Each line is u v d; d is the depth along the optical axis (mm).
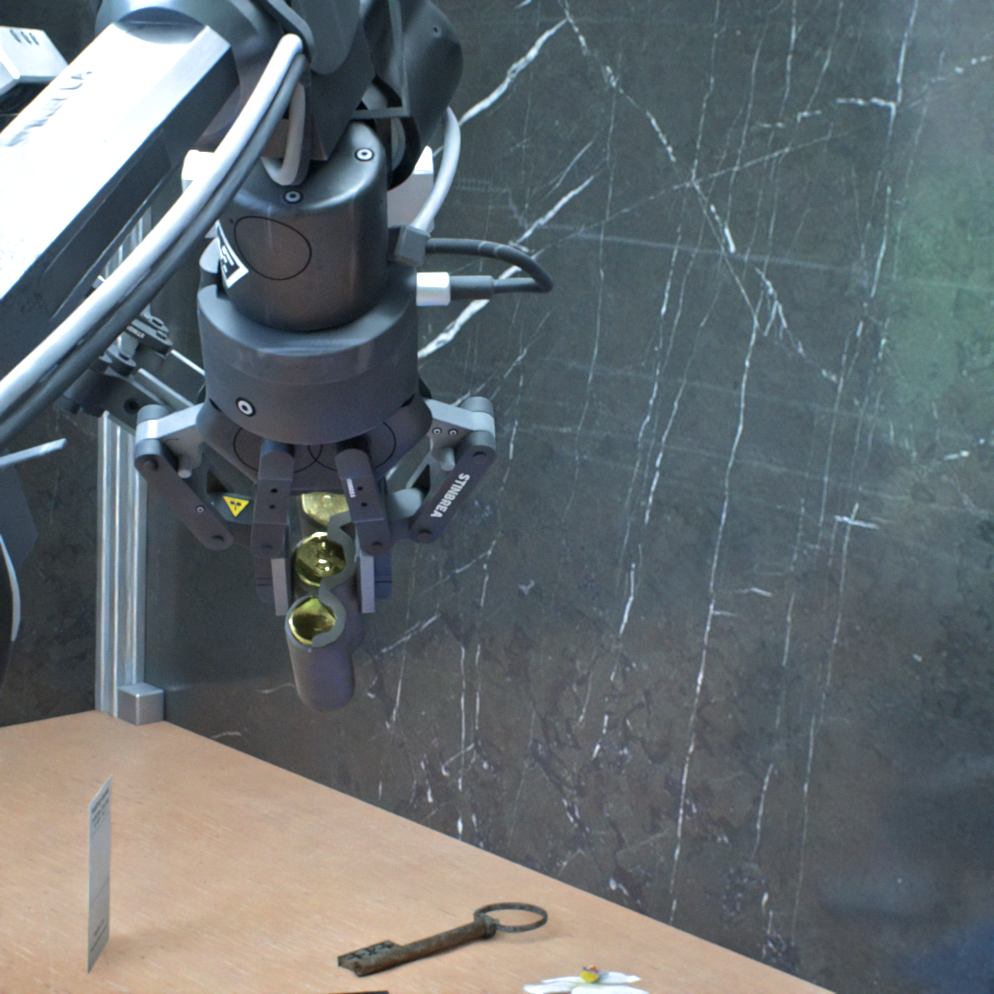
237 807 1651
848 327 1304
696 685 1419
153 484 822
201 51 625
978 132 1227
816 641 1344
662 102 1392
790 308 1334
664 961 1398
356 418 768
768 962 1398
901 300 1275
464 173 1528
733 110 1351
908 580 1291
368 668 1656
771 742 1378
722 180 1363
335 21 683
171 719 1849
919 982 1313
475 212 1524
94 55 626
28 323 550
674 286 1399
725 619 1396
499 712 1556
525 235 1491
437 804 1614
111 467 1824
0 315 538
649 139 1402
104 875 1371
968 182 1234
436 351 1567
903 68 1258
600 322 1449
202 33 630
